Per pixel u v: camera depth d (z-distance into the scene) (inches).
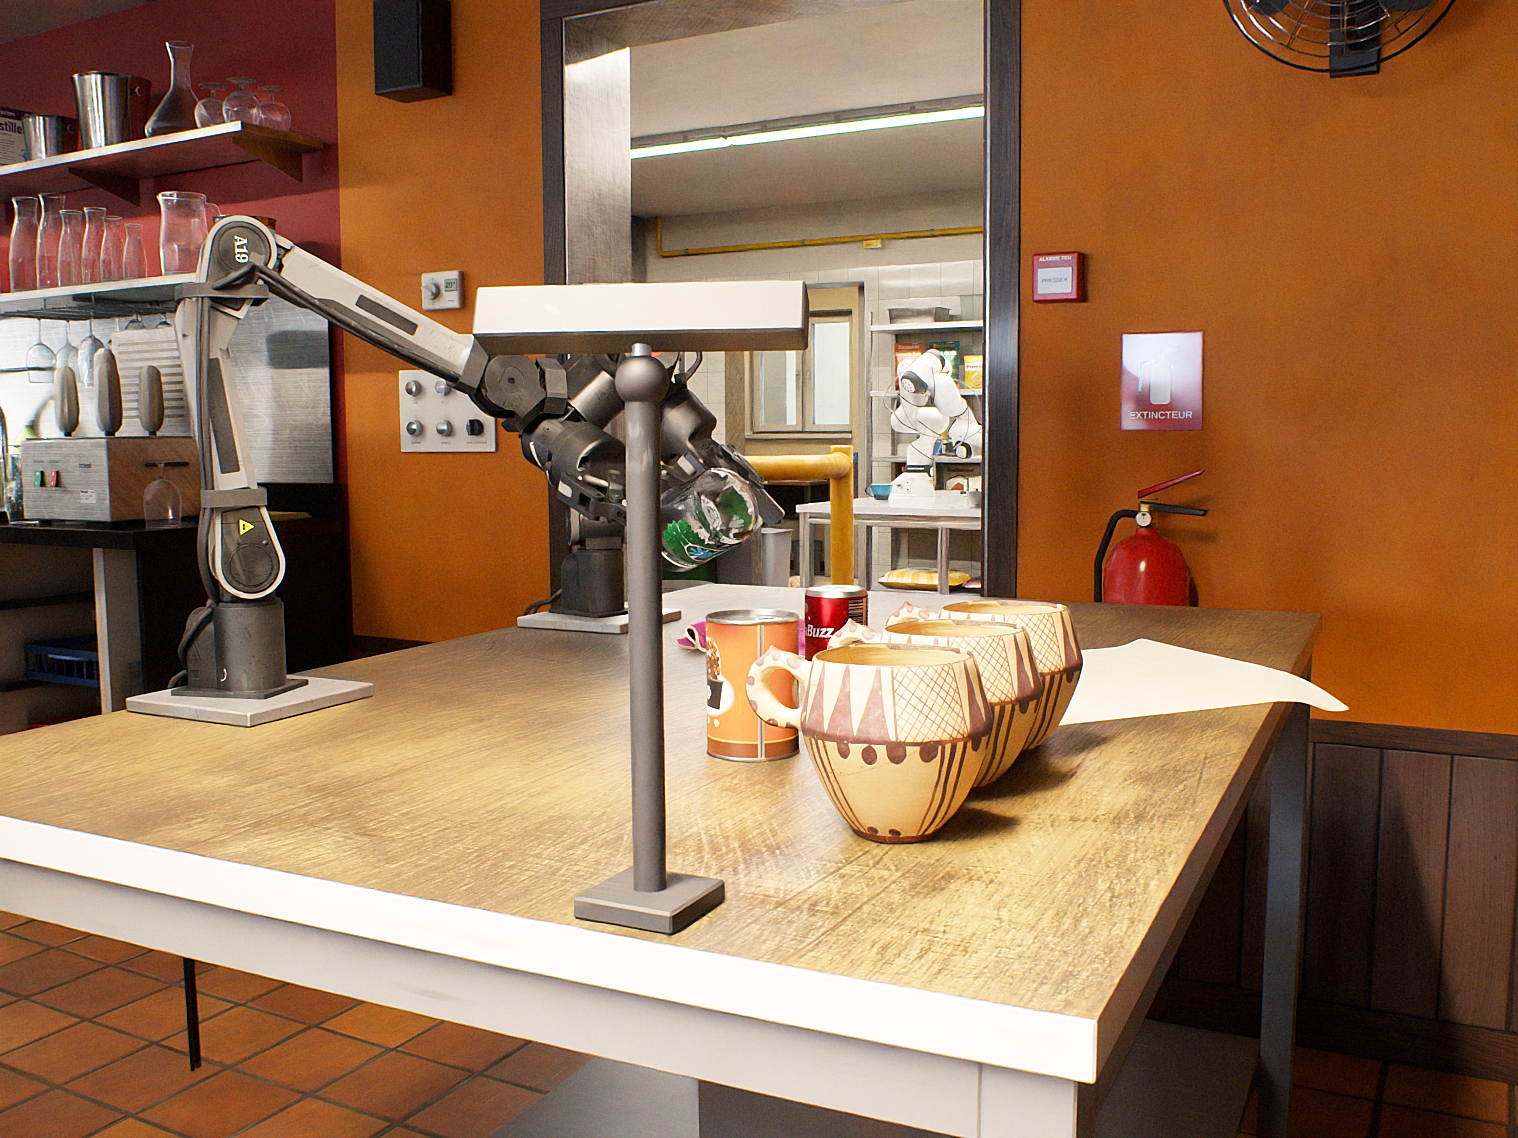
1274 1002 75.22
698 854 32.35
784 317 26.47
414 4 121.09
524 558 126.03
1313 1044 95.92
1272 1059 75.54
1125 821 34.78
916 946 26.41
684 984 26.54
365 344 133.10
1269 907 74.90
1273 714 50.23
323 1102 89.34
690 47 196.88
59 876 35.32
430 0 122.02
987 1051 23.89
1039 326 101.04
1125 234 97.40
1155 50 95.17
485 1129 85.93
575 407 54.27
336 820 35.27
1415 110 87.63
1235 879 97.74
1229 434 95.25
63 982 108.86
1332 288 91.13
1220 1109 69.25
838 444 430.28
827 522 208.43
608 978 27.32
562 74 119.10
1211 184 94.24
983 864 31.43
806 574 211.00
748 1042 26.49
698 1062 27.04
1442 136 87.01
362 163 131.25
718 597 83.26
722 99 228.16
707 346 27.27
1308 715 73.68
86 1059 95.09
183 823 34.95
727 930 27.35
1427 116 87.32
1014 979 24.75
